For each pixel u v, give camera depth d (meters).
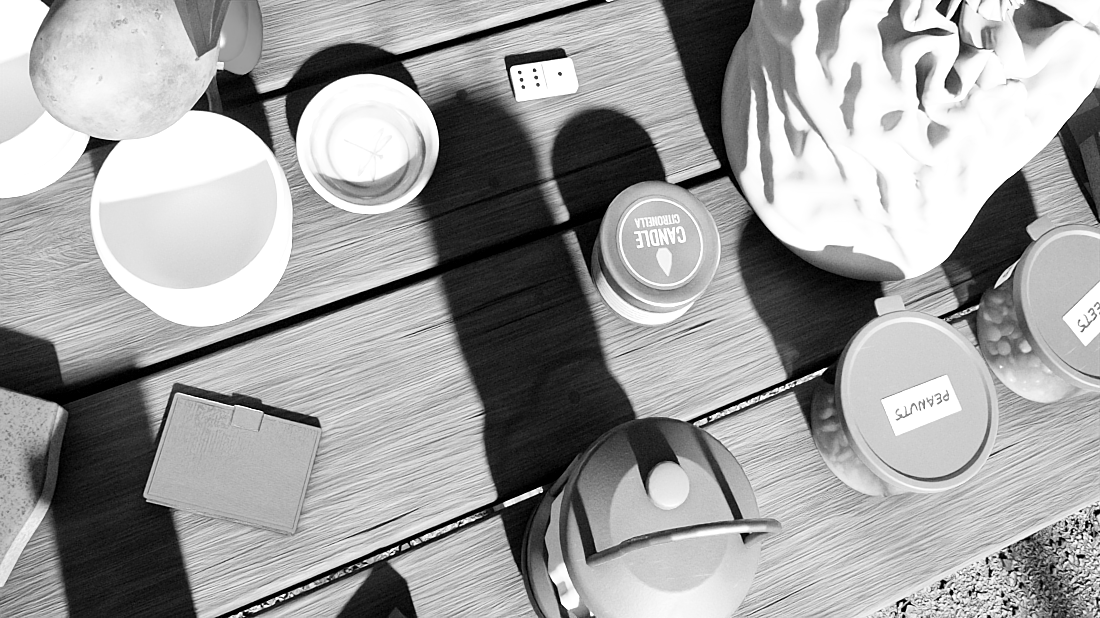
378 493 0.629
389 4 0.736
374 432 0.640
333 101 0.688
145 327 0.639
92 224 0.593
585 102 0.735
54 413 0.591
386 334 0.661
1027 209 0.765
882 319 0.642
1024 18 0.573
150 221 0.653
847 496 0.675
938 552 0.672
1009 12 0.573
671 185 0.671
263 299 0.654
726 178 0.734
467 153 0.709
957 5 0.559
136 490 0.609
